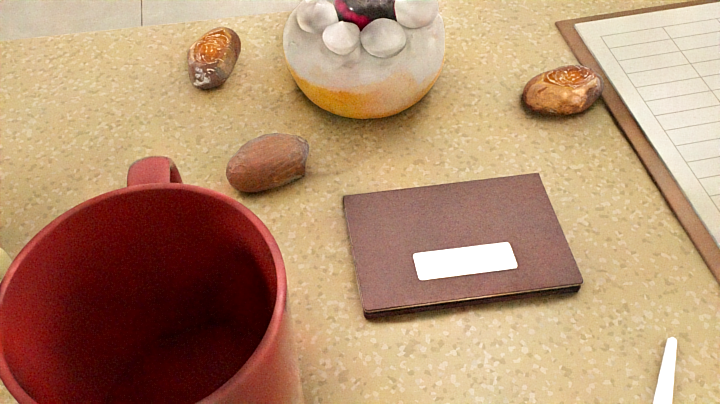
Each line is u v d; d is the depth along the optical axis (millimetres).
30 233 328
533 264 308
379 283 302
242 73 395
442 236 317
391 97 348
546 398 280
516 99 382
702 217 328
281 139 337
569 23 417
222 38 384
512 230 319
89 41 411
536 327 298
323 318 301
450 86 389
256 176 330
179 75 394
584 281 312
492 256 310
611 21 415
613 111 373
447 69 397
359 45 345
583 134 367
